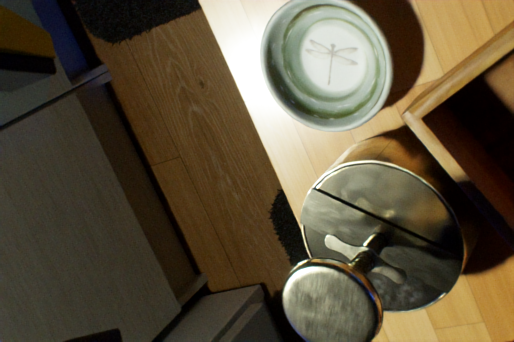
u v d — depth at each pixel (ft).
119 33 5.872
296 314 1.734
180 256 6.388
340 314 1.686
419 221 1.883
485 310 2.075
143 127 6.172
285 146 2.143
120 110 6.204
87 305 5.338
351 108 1.977
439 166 1.906
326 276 1.665
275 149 2.159
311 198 1.973
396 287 1.975
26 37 0.334
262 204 5.977
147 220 6.190
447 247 1.878
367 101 1.947
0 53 0.323
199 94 5.852
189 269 6.436
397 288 1.975
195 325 5.942
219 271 6.382
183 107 5.952
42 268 5.121
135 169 6.215
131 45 5.941
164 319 5.868
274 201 5.842
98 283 5.456
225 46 2.107
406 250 1.916
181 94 5.917
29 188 5.186
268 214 5.988
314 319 1.719
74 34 6.120
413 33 1.887
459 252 1.870
